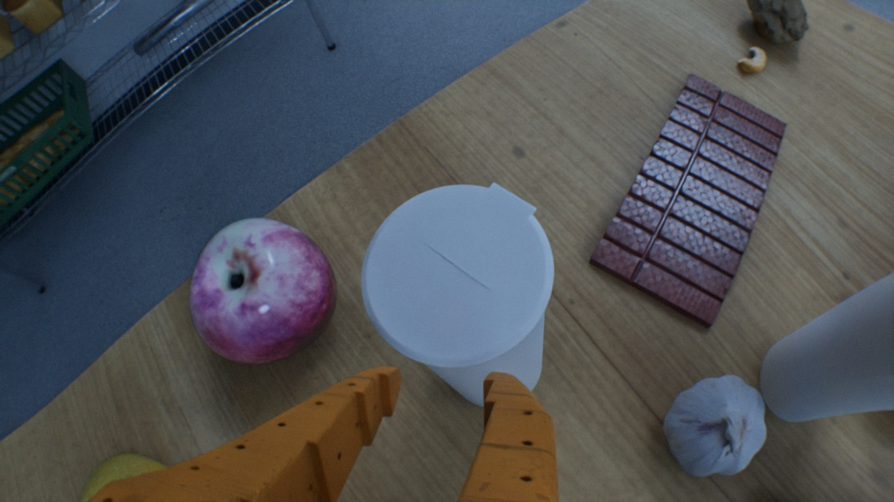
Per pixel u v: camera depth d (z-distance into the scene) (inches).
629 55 12.79
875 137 10.48
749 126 10.98
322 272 9.77
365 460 9.72
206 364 11.19
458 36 62.85
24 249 64.05
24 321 57.91
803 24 11.12
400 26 65.65
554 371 9.84
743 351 9.21
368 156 12.78
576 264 10.67
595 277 10.48
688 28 12.93
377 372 4.28
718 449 7.24
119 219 61.37
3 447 11.18
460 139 12.50
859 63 11.50
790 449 8.15
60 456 10.77
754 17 11.99
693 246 10.06
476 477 2.77
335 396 3.79
